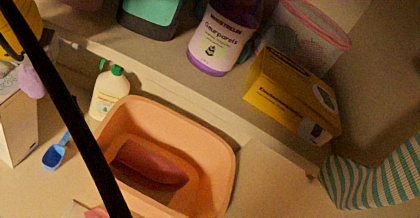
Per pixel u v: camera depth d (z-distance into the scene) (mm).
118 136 738
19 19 91
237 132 619
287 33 320
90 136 80
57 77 86
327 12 314
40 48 89
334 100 248
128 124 729
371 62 225
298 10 268
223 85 301
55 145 665
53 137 717
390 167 125
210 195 571
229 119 280
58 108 84
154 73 303
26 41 89
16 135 556
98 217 576
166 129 683
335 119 223
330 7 305
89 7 363
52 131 729
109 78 640
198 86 293
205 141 632
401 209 113
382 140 170
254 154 534
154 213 536
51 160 669
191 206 618
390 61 184
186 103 664
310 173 246
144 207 539
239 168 580
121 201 73
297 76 265
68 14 362
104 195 74
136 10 320
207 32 278
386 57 193
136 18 329
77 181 641
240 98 290
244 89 303
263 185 420
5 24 205
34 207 584
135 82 722
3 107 451
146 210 547
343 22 302
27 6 213
